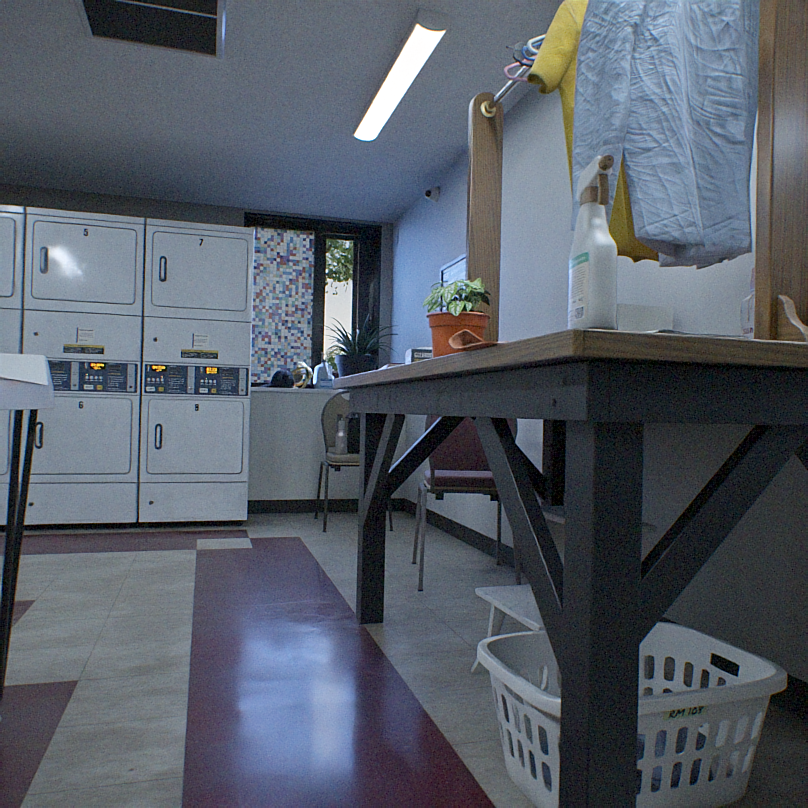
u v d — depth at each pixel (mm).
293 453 5253
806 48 1255
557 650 1149
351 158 4526
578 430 1101
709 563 2184
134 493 4393
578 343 943
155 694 1893
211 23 2953
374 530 2567
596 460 1055
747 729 1402
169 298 4451
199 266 4503
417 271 5313
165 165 4739
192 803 1378
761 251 1249
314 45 3130
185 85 3550
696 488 2250
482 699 1910
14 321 4207
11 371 1752
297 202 5519
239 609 2707
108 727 1693
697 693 1317
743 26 1535
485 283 2675
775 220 1234
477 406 1411
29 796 1389
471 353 1302
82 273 4309
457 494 4358
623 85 1390
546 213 3301
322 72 3379
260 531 4426
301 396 5272
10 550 1660
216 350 4535
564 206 3135
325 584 3125
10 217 4203
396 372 1811
